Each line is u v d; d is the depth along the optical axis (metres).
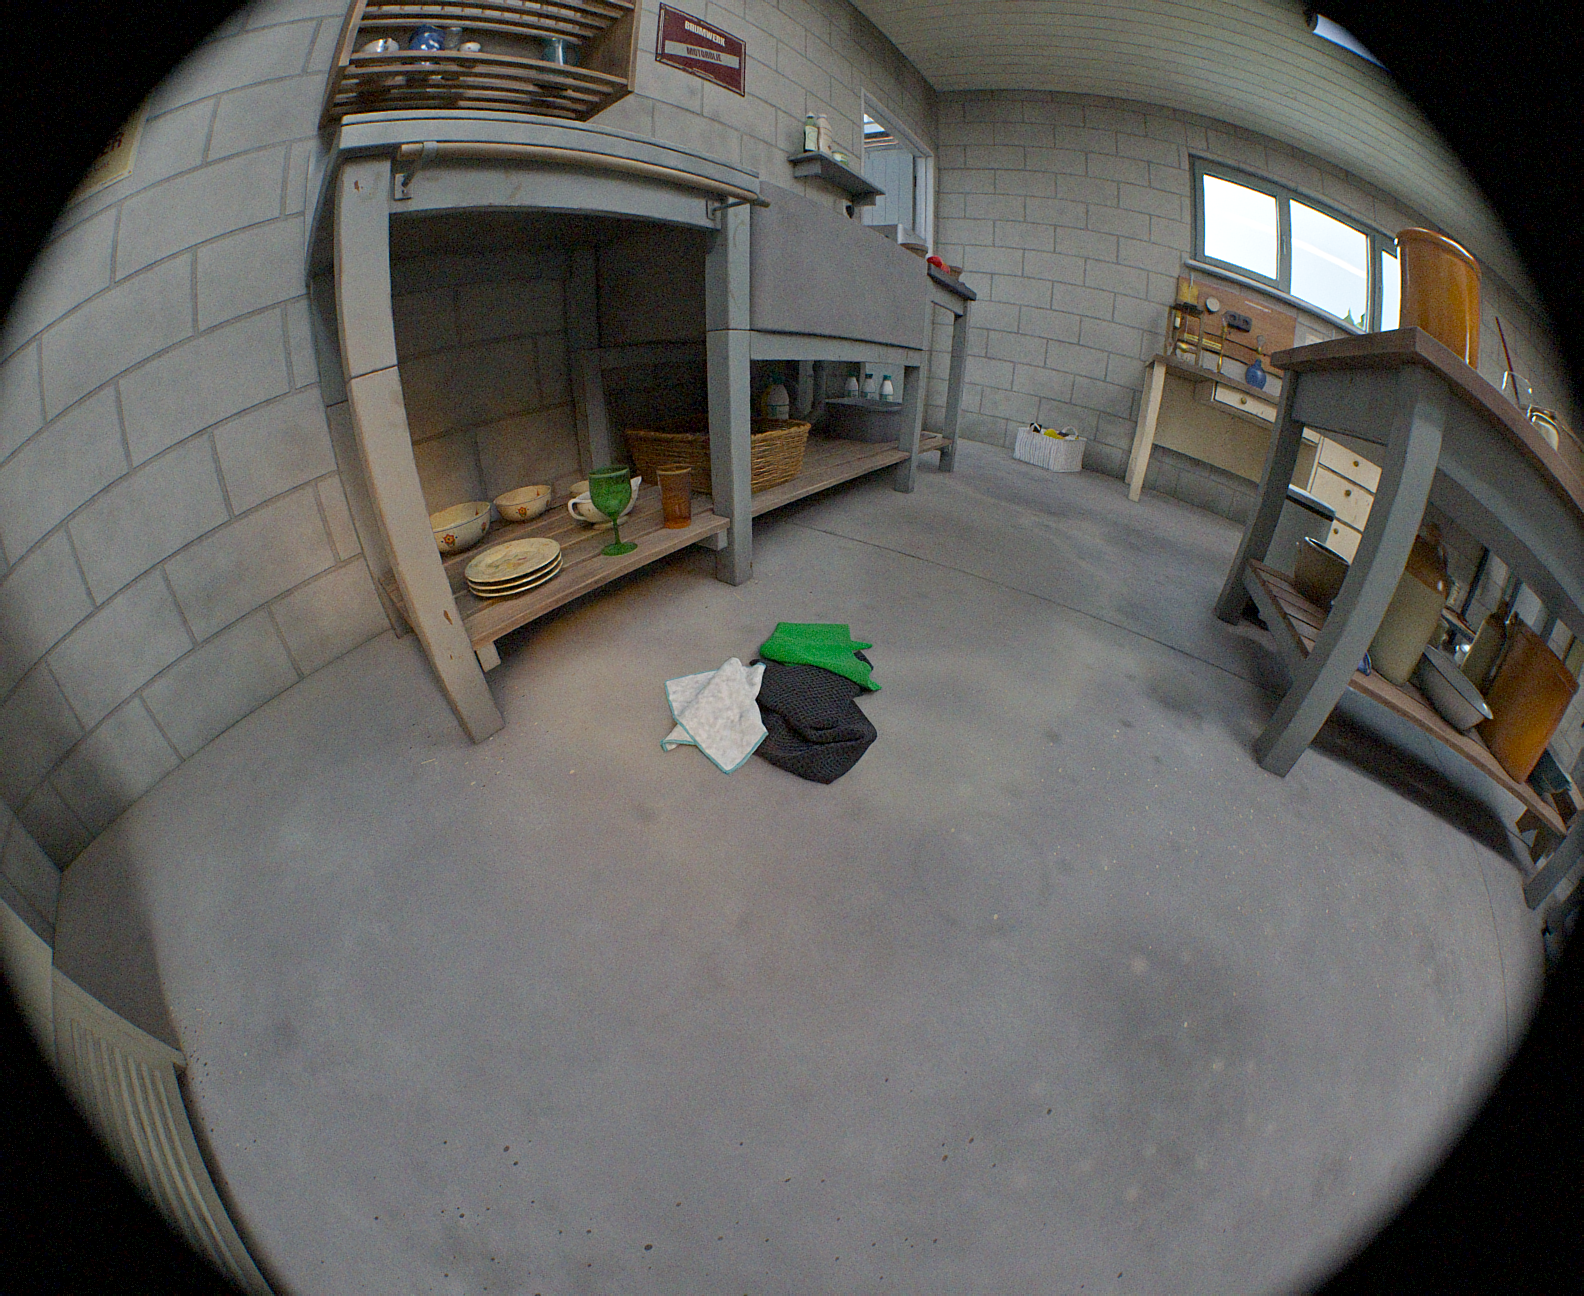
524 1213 0.164
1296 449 0.655
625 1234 0.168
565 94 0.496
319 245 0.316
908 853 0.512
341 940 0.341
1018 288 2.207
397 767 0.579
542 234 0.671
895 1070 0.310
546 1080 0.283
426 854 0.468
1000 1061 0.303
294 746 0.579
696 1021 0.353
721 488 0.932
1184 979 0.322
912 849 0.516
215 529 0.476
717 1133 0.262
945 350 2.721
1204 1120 0.178
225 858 0.360
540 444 1.079
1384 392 0.249
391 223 0.372
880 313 1.071
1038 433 2.285
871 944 0.421
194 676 0.490
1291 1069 0.168
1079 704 0.721
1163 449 2.169
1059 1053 0.297
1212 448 1.929
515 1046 0.305
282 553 0.628
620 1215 0.184
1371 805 0.413
